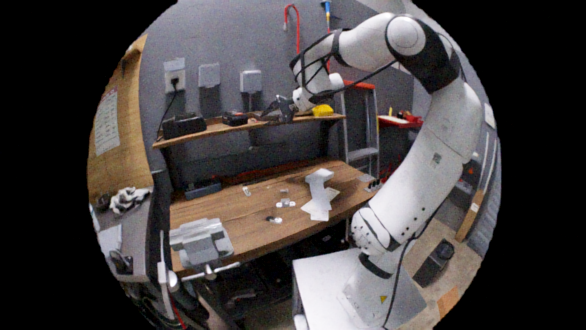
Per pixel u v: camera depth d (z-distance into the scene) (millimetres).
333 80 533
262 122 766
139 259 340
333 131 1226
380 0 918
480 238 1001
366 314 371
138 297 590
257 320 889
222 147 884
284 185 843
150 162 697
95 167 446
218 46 658
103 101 362
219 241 508
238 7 591
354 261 619
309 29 832
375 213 286
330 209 684
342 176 925
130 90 479
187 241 357
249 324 853
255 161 1014
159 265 379
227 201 721
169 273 394
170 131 579
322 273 579
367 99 1204
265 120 800
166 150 692
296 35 817
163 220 761
